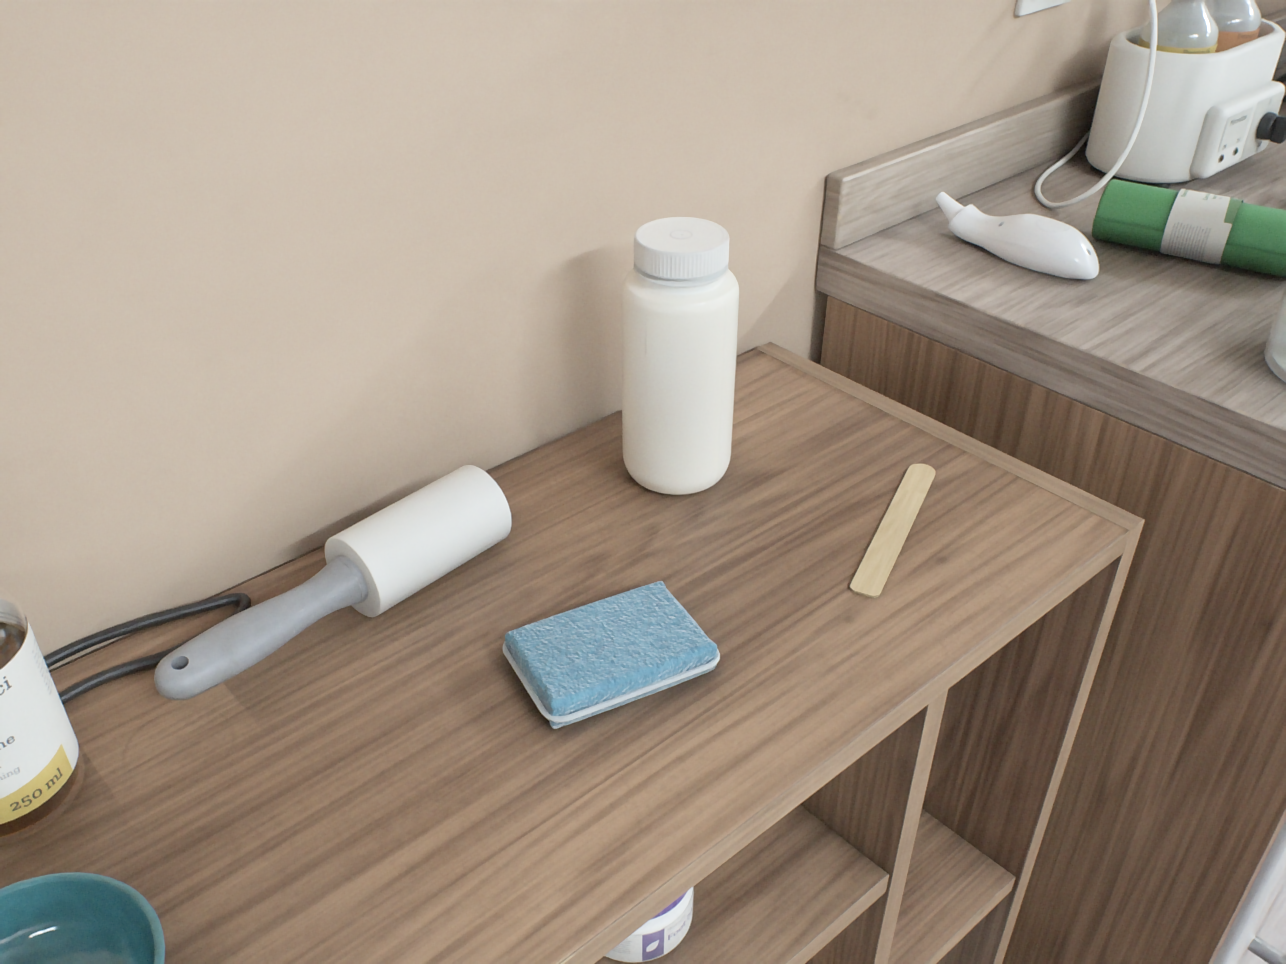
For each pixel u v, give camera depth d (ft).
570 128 2.394
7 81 1.680
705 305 2.253
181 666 1.979
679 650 2.036
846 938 2.645
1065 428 2.754
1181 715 2.826
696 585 2.281
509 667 2.100
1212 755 2.804
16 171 1.741
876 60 2.941
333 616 2.217
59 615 2.118
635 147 2.535
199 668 1.950
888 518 2.442
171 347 2.030
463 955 1.633
